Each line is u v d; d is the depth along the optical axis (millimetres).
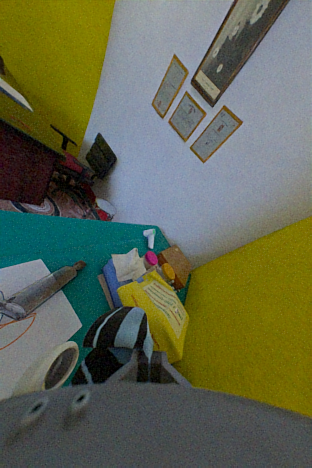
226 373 284
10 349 192
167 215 1267
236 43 911
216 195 1015
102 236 464
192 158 1087
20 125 799
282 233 764
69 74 1438
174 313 283
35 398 51
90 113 1707
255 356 281
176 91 1102
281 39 831
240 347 309
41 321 221
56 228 343
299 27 805
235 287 520
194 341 398
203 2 1006
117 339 95
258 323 335
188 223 1159
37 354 203
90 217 1703
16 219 289
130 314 126
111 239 494
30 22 1224
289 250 560
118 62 1399
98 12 1336
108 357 109
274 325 313
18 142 851
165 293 356
